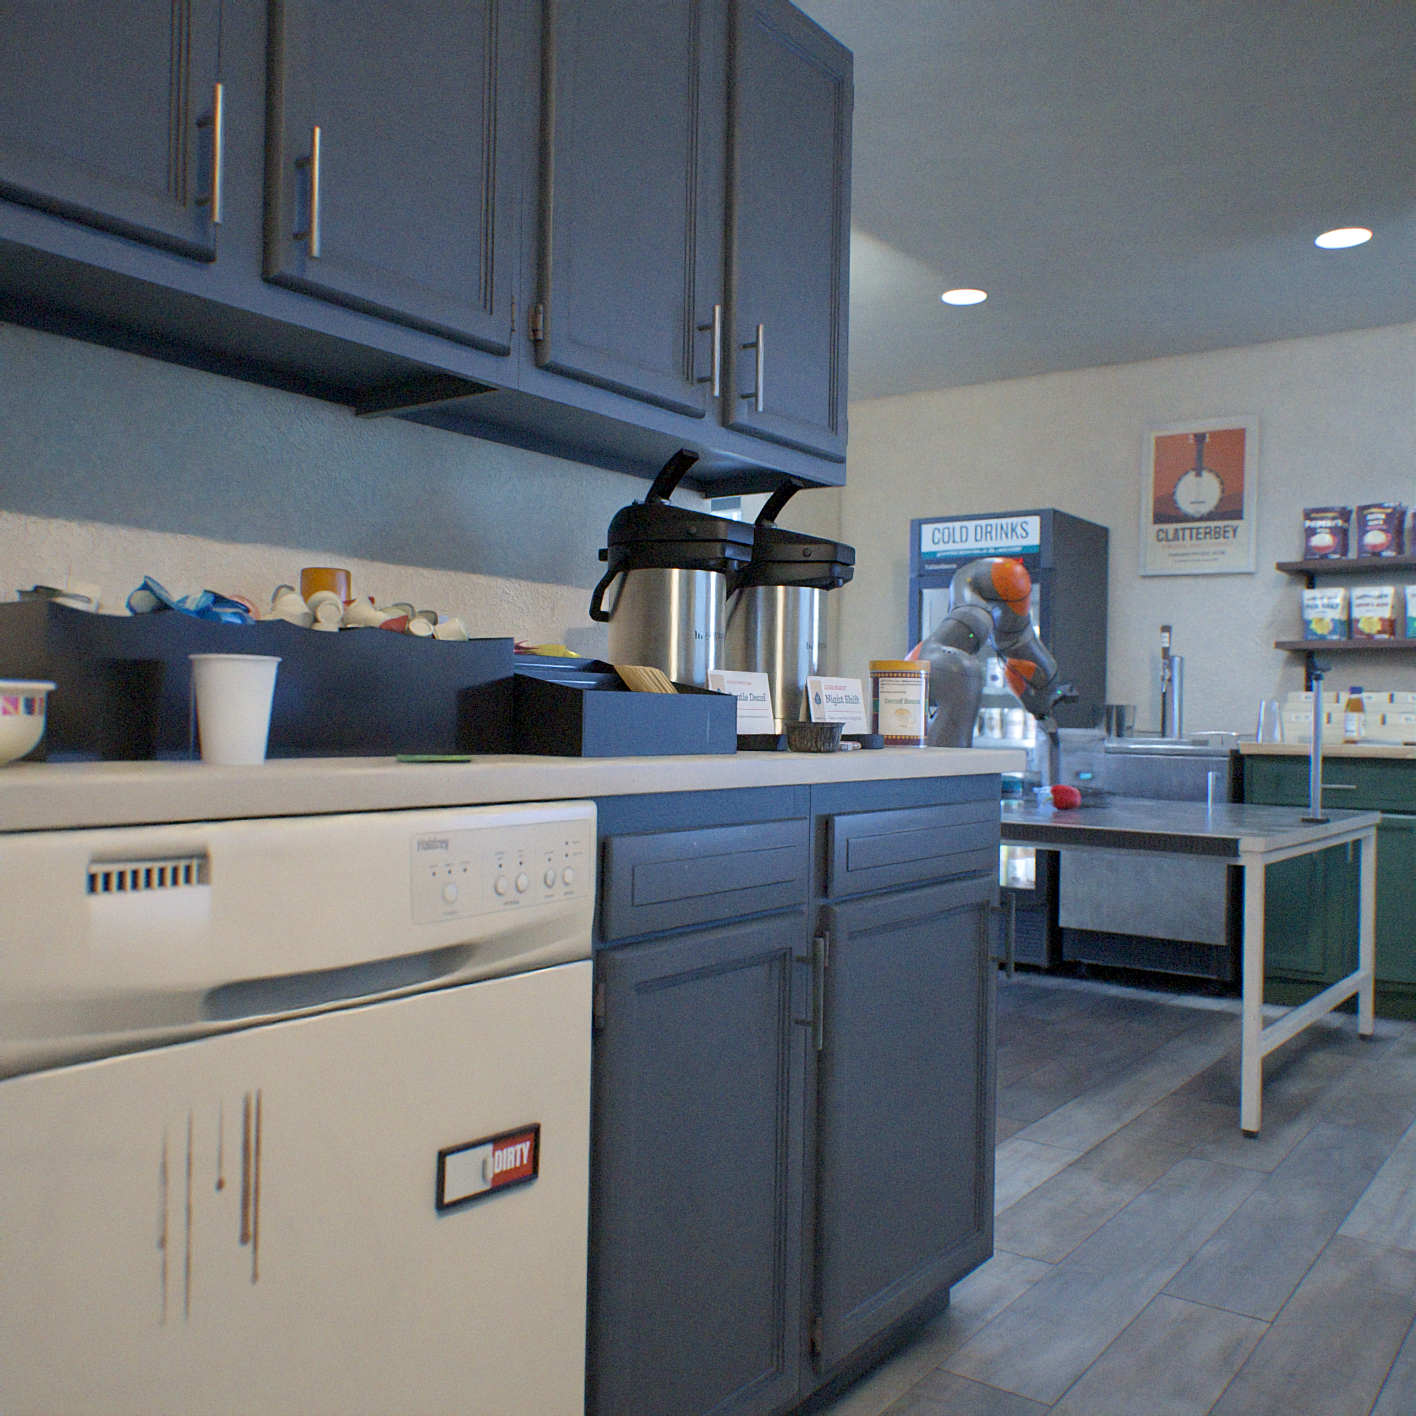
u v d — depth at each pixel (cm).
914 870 186.5
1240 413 520.1
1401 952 432.4
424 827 109.5
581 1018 127.7
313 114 140.7
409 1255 110.7
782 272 214.1
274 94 136.7
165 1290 92.9
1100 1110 329.5
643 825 140.6
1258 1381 194.9
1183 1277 231.0
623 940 138.2
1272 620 511.9
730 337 202.3
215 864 94.1
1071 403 560.6
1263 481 514.6
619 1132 134.8
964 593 388.3
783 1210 160.2
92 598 111.1
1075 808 398.9
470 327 158.2
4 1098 83.8
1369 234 398.2
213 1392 96.0
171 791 92.7
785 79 214.2
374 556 187.9
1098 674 538.5
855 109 323.7
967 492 588.0
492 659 142.5
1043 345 524.1
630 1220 136.8
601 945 135.4
